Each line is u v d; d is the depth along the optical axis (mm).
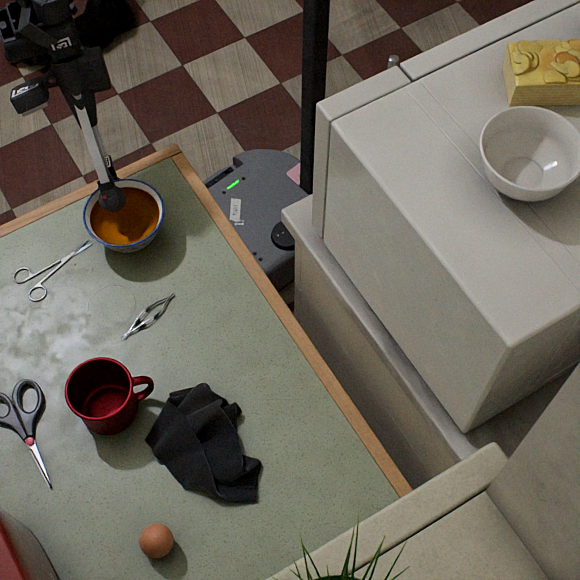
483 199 900
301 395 1226
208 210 1368
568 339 931
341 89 2443
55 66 1180
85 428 1206
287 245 2007
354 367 1284
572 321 874
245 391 1229
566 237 878
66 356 1257
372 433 1199
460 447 1054
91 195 1305
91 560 1124
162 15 2582
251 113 2407
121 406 1136
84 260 1330
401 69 992
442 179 912
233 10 2587
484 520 893
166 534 1089
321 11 1585
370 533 889
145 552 1095
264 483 1169
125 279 1314
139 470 1178
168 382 1237
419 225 887
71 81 1181
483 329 856
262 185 2103
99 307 1293
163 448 1172
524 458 776
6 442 1198
